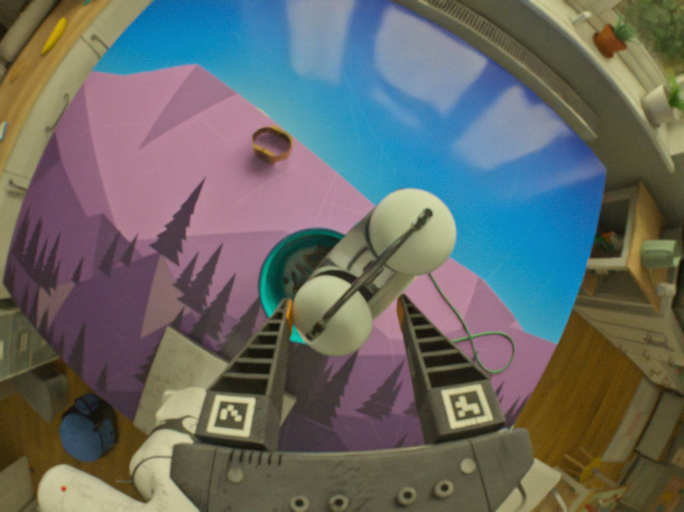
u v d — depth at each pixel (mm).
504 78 581
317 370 521
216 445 95
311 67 530
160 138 495
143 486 233
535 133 585
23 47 396
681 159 459
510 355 565
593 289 1099
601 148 761
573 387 1453
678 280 654
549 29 506
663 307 700
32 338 773
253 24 518
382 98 544
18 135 429
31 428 1018
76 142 467
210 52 507
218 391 117
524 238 572
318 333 154
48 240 456
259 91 518
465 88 566
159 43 492
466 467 72
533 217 576
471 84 568
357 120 537
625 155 687
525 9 496
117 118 482
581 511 942
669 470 1014
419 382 124
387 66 547
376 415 531
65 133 461
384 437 532
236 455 80
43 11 357
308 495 69
